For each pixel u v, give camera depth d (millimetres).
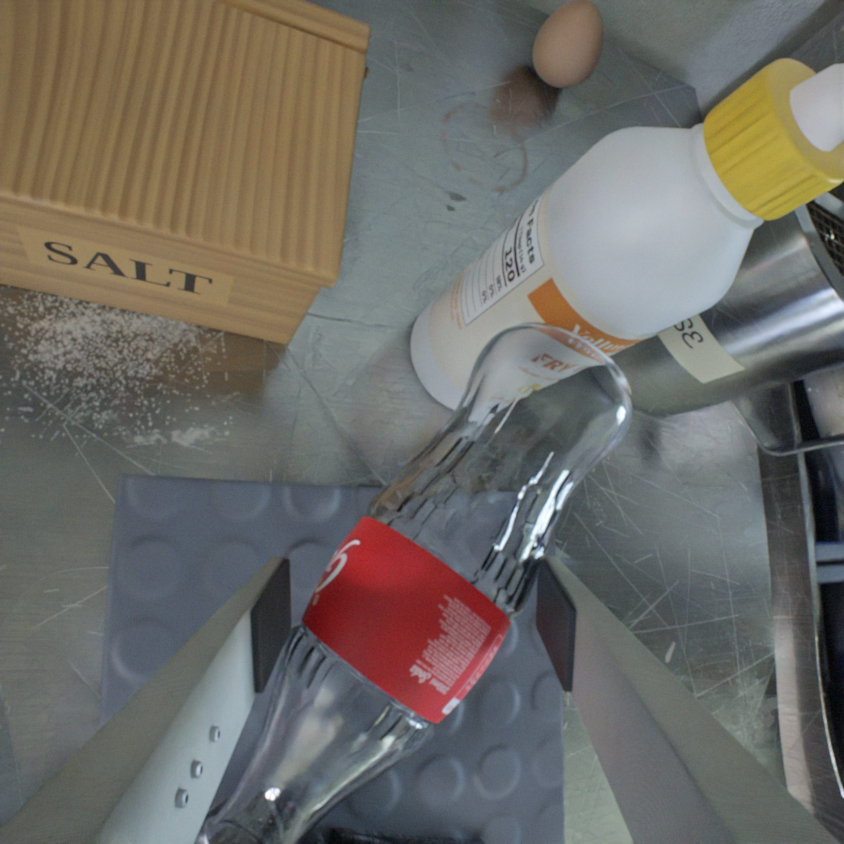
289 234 173
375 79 307
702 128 151
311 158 182
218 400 236
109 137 156
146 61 165
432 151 313
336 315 267
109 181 153
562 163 354
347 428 257
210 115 170
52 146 148
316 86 189
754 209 140
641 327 179
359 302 274
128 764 72
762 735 325
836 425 378
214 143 169
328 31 196
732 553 344
